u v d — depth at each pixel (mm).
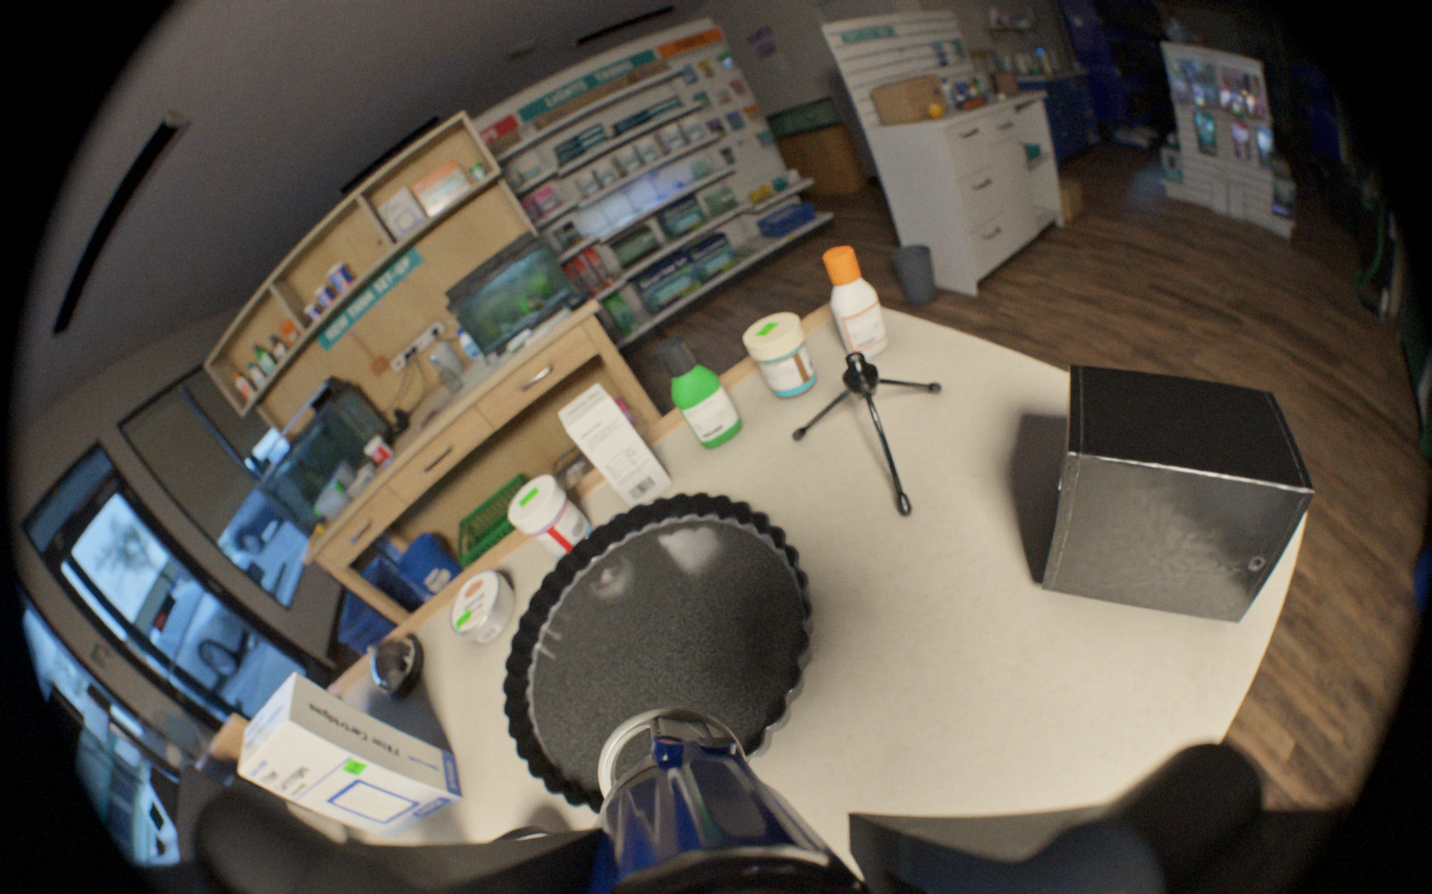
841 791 214
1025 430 328
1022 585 250
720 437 483
